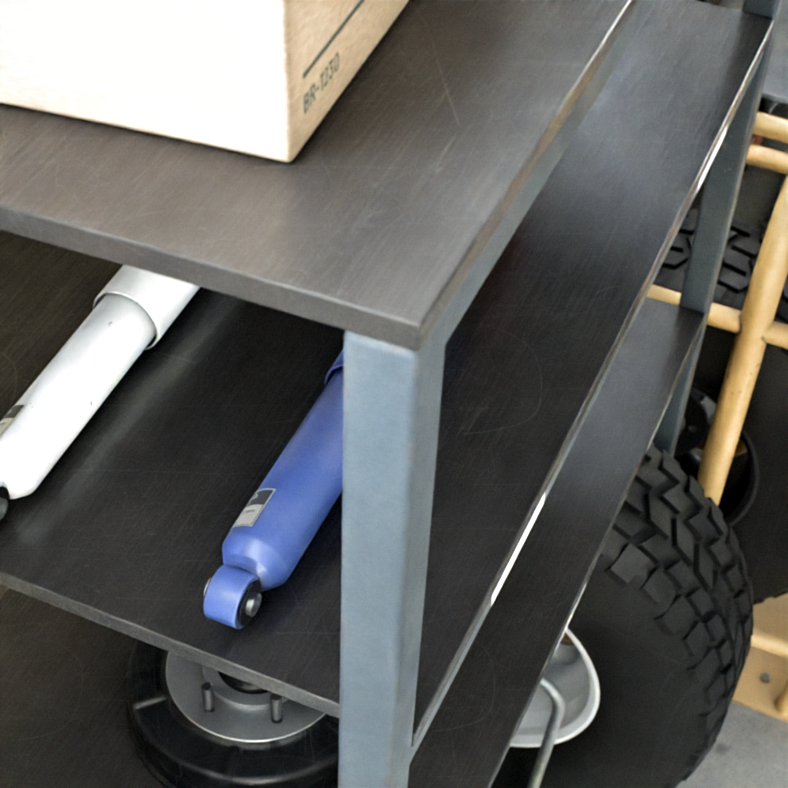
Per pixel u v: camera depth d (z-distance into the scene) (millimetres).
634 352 1888
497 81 796
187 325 1292
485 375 1233
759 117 2086
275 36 696
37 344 1288
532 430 1189
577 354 1243
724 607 2058
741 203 3307
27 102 797
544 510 1726
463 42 824
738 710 2703
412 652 907
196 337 1282
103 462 1193
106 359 1199
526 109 777
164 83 747
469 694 1569
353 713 949
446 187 736
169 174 755
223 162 759
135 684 1522
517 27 832
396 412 722
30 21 752
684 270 2289
